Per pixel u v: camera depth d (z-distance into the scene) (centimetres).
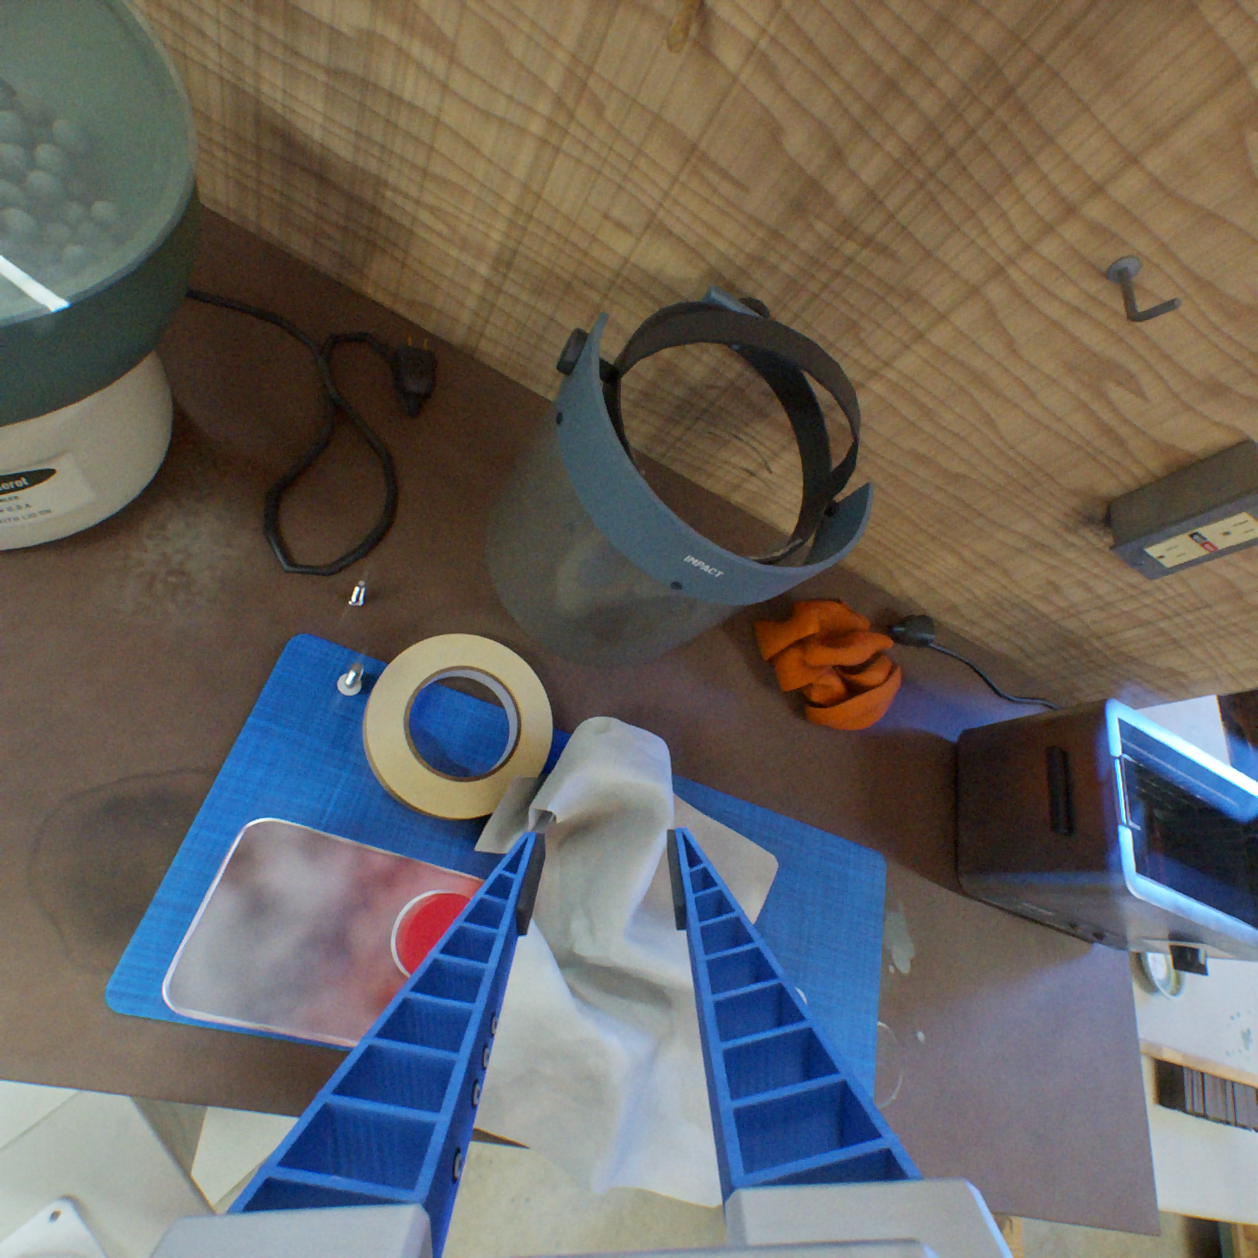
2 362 24.2
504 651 49.8
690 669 60.1
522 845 15.6
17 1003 33.5
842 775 64.8
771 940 55.0
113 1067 34.4
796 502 67.2
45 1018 33.8
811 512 45.8
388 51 39.9
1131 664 78.9
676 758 56.5
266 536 45.9
